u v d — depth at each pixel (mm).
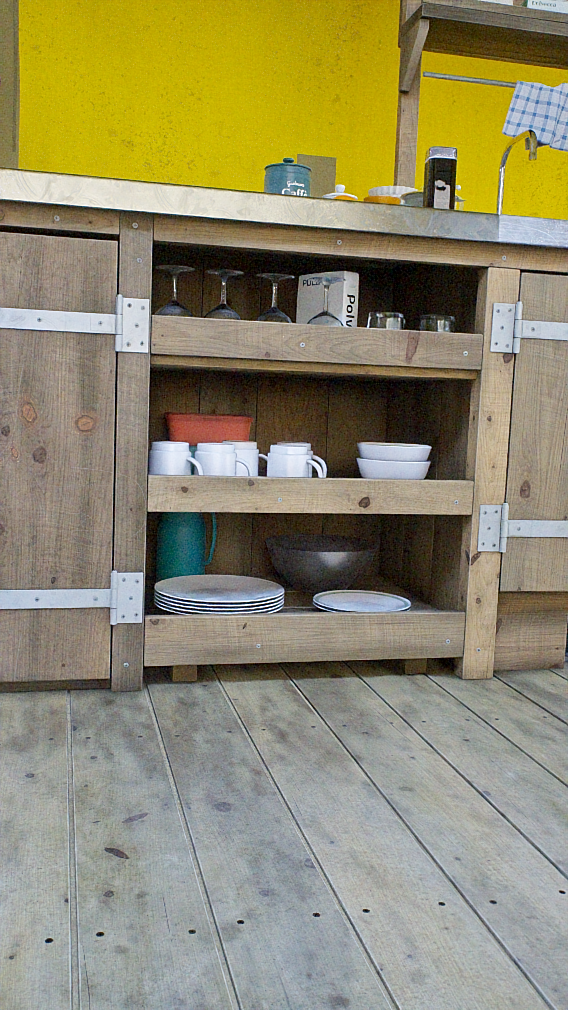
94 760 1344
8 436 1555
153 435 2164
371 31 2267
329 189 2286
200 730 1480
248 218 1575
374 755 1406
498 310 1727
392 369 1721
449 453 1923
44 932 917
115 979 848
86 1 2106
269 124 2237
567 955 914
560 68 2305
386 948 912
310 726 1518
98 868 1042
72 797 1231
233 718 1541
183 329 1602
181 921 944
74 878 1029
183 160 2197
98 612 1626
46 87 2108
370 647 1754
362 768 1359
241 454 1815
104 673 1641
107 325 1565
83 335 1564
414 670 1835
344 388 2258
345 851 1104
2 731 1445
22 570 1587
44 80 2105
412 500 1739
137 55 2146
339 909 987
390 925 952
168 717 1534
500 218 1680
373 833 1152
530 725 1567
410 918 967
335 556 2010
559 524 1812
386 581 2249
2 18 2062
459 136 2348
